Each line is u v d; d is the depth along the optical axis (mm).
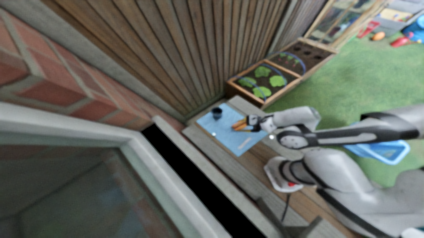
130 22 503
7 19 276
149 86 841
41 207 821
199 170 388
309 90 1742
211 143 689
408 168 1250
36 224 781
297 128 391
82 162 784
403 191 212
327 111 1585
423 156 1285
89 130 262
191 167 394
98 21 451
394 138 238
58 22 382
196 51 836
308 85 1780
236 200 347
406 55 1871
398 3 2117
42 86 190
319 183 294
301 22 1393
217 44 893
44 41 335
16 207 756
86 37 466
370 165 1288
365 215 228
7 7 316
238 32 922
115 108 309
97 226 751
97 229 744
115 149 442
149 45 620
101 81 417
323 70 1875
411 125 226
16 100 186
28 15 342
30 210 819
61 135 228
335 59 1950
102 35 486
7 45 189
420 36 1910
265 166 608
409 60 1826
